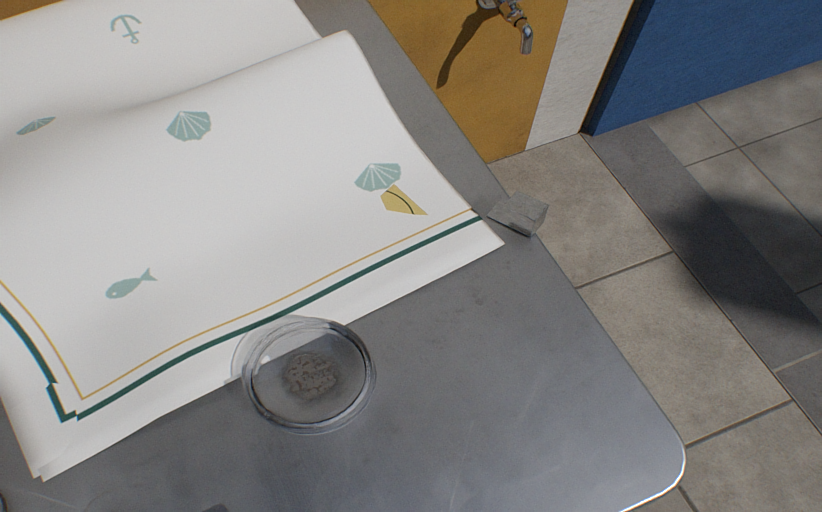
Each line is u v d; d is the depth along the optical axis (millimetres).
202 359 490
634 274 1334
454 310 523
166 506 455
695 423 1187
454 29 1010
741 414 1194
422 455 469
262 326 511
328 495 457
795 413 1193
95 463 470
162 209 525
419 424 480
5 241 488
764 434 1176
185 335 500
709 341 1262
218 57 651
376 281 529
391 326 517
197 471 466
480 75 1151
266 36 667
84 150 519
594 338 510
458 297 528
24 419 484
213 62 648
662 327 1278
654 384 1223
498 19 1029
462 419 481
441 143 604
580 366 499
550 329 514
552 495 455
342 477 463
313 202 565
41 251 497
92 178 507
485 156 1445
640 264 1348
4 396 491
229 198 545
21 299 503
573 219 1400
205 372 484
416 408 485
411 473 463
